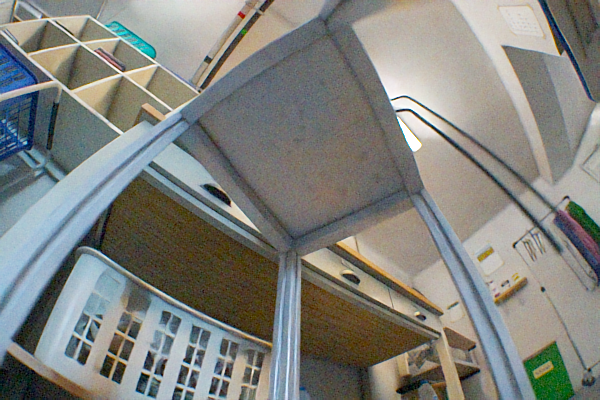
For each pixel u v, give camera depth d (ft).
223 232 2.163
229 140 1.679
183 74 5.658
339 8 0.754
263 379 1.618
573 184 5.535
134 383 1.013
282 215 2.029
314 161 1.762
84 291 1.118
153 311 1.396
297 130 1.638
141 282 1.415
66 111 2.293
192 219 2.157
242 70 1.307
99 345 1.005
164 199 2.040
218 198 2.152
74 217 0.637
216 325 1.646
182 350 1.370
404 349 3.829
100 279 2.450
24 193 2.106
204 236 2.268
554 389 2.669
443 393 5.642
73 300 1.037
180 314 1.525
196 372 1.513
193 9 4.733
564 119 5.020
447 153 6.774
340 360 3.993
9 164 2.038
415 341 3.646
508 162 6.806
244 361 1.624
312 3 4.749
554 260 5.214
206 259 2.449
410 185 1.711
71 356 1.367
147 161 1.045
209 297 2.850
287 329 1.465
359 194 1.908
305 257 2.479
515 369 0.615
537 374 3.280
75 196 0.648
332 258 2.816
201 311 3.067
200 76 5.422
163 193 2.005
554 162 5.795
